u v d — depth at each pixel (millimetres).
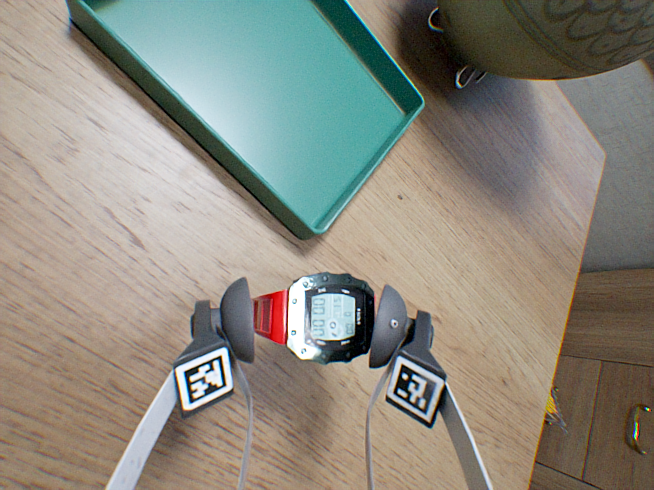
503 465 302
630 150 1070
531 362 345
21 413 159
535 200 398
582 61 252
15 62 181
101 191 190
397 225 290
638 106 969
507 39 259
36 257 172
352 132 278
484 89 387
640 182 1131
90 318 178
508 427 313
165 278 198
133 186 198
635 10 210
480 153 363
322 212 251
